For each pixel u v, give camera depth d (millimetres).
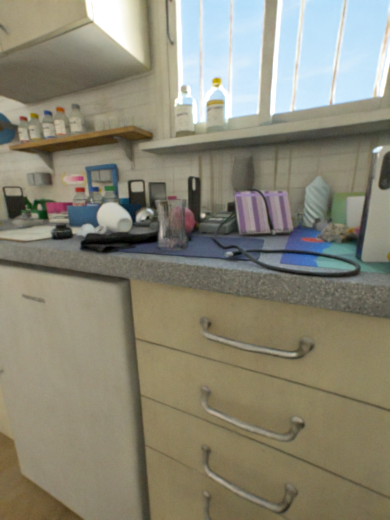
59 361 593
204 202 965
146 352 482
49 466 756
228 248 408
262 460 425
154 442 541
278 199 602
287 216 601
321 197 722
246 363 391
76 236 633
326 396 348
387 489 345
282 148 804
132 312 498
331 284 278
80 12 667
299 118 784
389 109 579
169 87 910
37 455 774
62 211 1112
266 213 589
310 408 363
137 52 845
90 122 1102
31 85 1042
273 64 754
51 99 1165
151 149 878
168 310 432
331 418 353
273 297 310
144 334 472
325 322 324
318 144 759
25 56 839
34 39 755
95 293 477
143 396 521
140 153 1032
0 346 706
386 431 326
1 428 892
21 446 810
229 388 418
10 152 1383
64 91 1096
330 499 387
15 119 1300
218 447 462
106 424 573
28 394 704
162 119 952
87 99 1079
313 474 389
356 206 544
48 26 720
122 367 498
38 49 800
